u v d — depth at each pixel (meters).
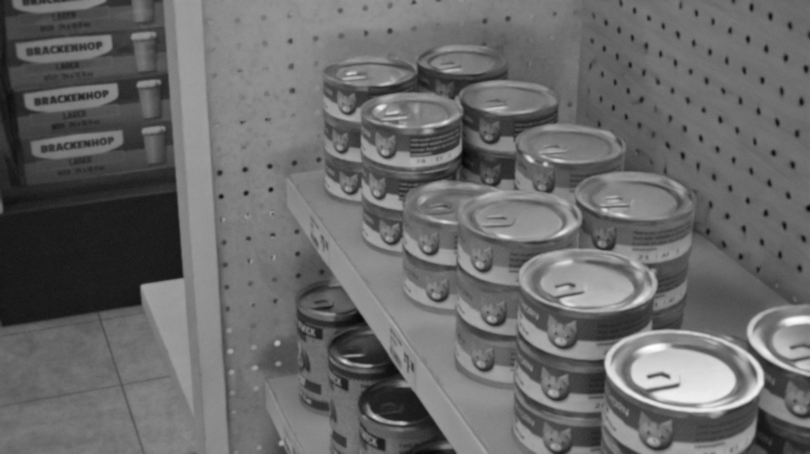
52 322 3.289
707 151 1.129
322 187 1.242
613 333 0.801
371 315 1.063
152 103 3.413
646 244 0.918
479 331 0.918
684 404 0.711
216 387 1.357
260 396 1.446
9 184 3.703
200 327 1.322
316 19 1.294
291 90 1.492
